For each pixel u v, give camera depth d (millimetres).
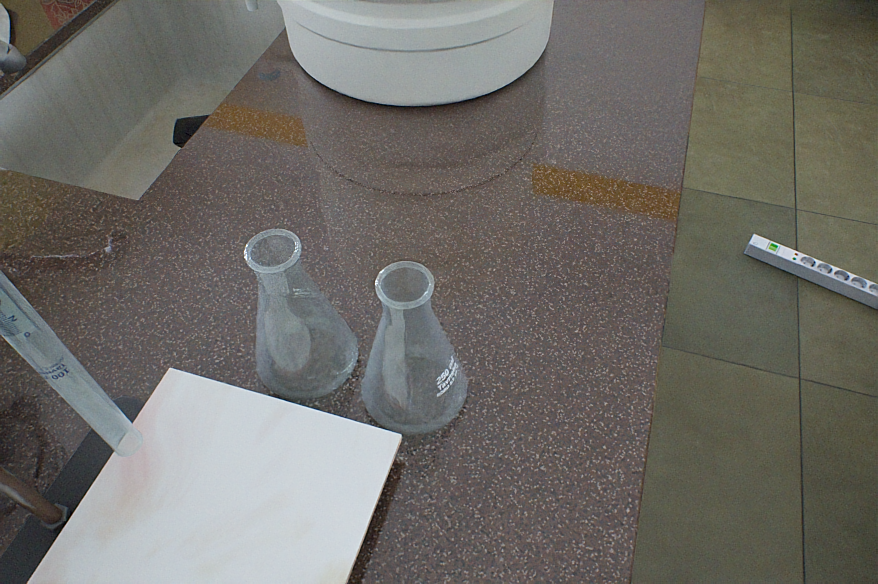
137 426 495
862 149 2075
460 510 481
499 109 775
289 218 669
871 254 1805
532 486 491
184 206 682
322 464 474
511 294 604
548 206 674
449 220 664
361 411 532
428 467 502
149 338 580
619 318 586
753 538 1339
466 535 470
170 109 1138
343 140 744
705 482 1414
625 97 786
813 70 2342
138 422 497
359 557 462
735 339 1639
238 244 648
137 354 570
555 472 498
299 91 804
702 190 1971
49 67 906
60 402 542
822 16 2563
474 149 731
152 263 634
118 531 447
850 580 1287
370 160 723
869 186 1971
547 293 604
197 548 439
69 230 664
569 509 480
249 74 827
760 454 1451
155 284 618
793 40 2462
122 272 628
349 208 677
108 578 428
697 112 2204
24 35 892
